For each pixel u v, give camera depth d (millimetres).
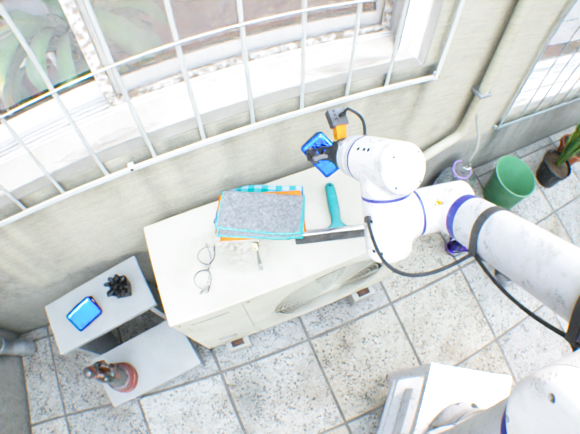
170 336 1304
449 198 708
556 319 1520
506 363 1441
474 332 1523
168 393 1419
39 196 845
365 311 1593
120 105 930
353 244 1058
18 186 829
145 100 947
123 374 1143
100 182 888
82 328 1046
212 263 1034
